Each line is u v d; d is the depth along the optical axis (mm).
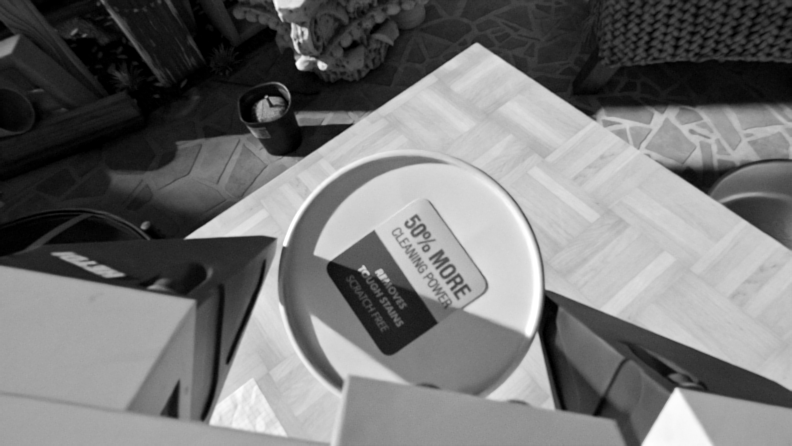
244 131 1758
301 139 1693
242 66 1941
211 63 1971
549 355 129
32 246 1168
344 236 133
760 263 469
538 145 575
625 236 501
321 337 133
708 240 487
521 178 555
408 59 1831
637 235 500
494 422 50
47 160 1791
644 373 88
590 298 474
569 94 1639
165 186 1676
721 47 1384
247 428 455
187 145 1761
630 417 89
